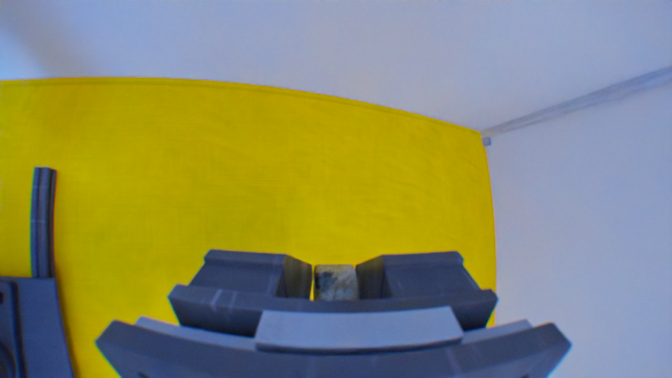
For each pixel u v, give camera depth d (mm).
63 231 172
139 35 169
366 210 352
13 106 147
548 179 400
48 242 156
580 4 133
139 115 230
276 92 315
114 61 192
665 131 192
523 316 420
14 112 148
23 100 154
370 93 353
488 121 473
